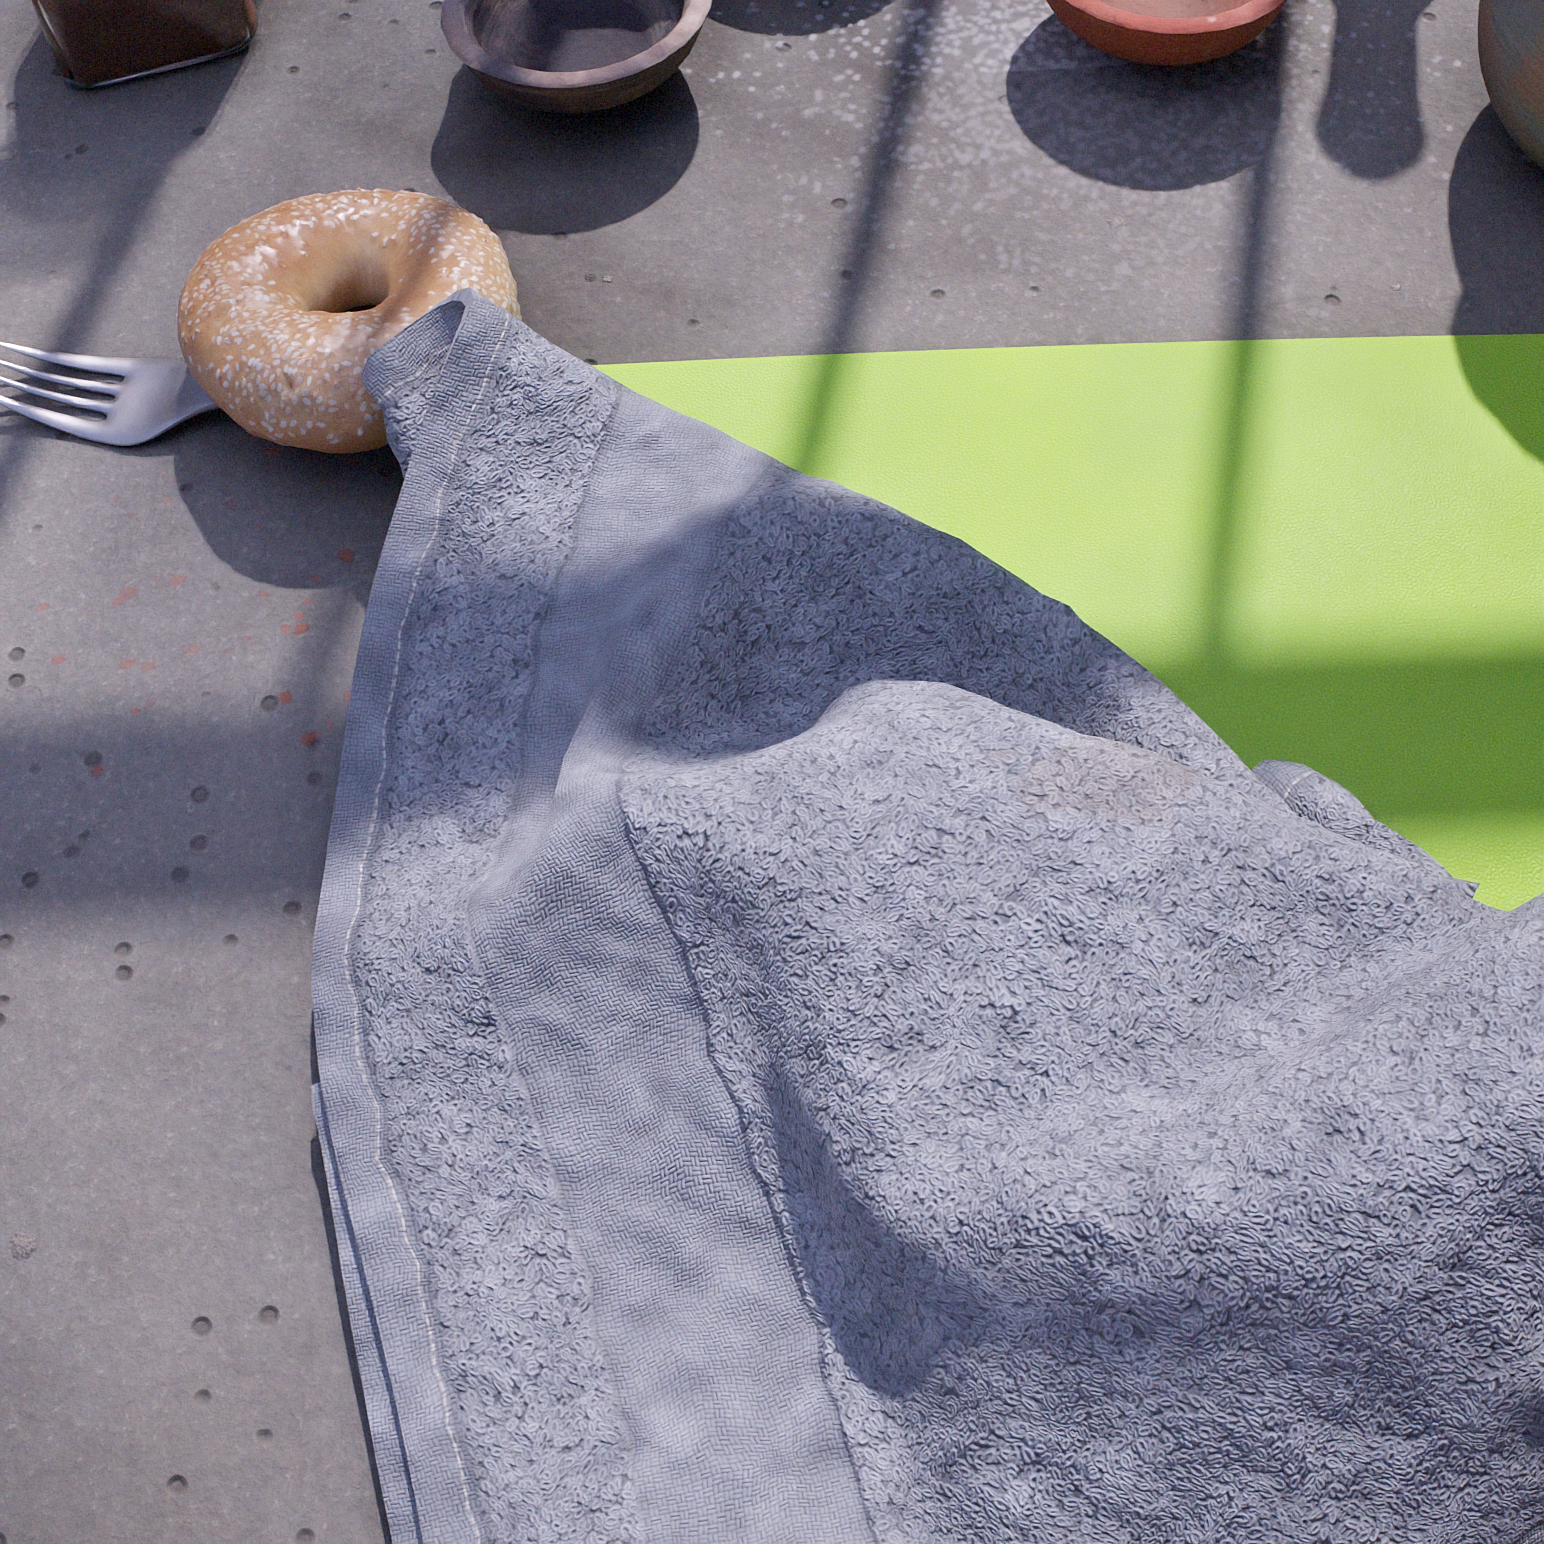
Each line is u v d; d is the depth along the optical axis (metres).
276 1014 0.437
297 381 0.475
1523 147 0.532
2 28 0.597
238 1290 0.408
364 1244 0.397
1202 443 0.499
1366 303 0.526
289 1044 0.434
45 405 0.522
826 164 0.555
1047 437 0.501
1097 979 0.373
